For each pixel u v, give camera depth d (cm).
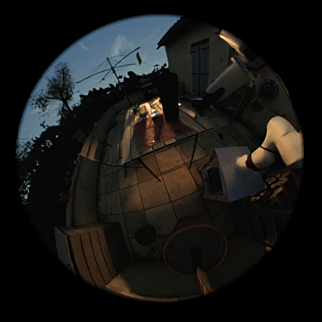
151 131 42.8
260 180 22.4
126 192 100.3
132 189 100.7
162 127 42.5
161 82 22.8
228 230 41.3
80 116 137.8
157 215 75.4
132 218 78.2
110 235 49.6
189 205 73.1
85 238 24.5
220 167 38.5
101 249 28.8
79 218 53.9
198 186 81.5
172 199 82.0
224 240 21.0
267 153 12.3
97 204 98.2
